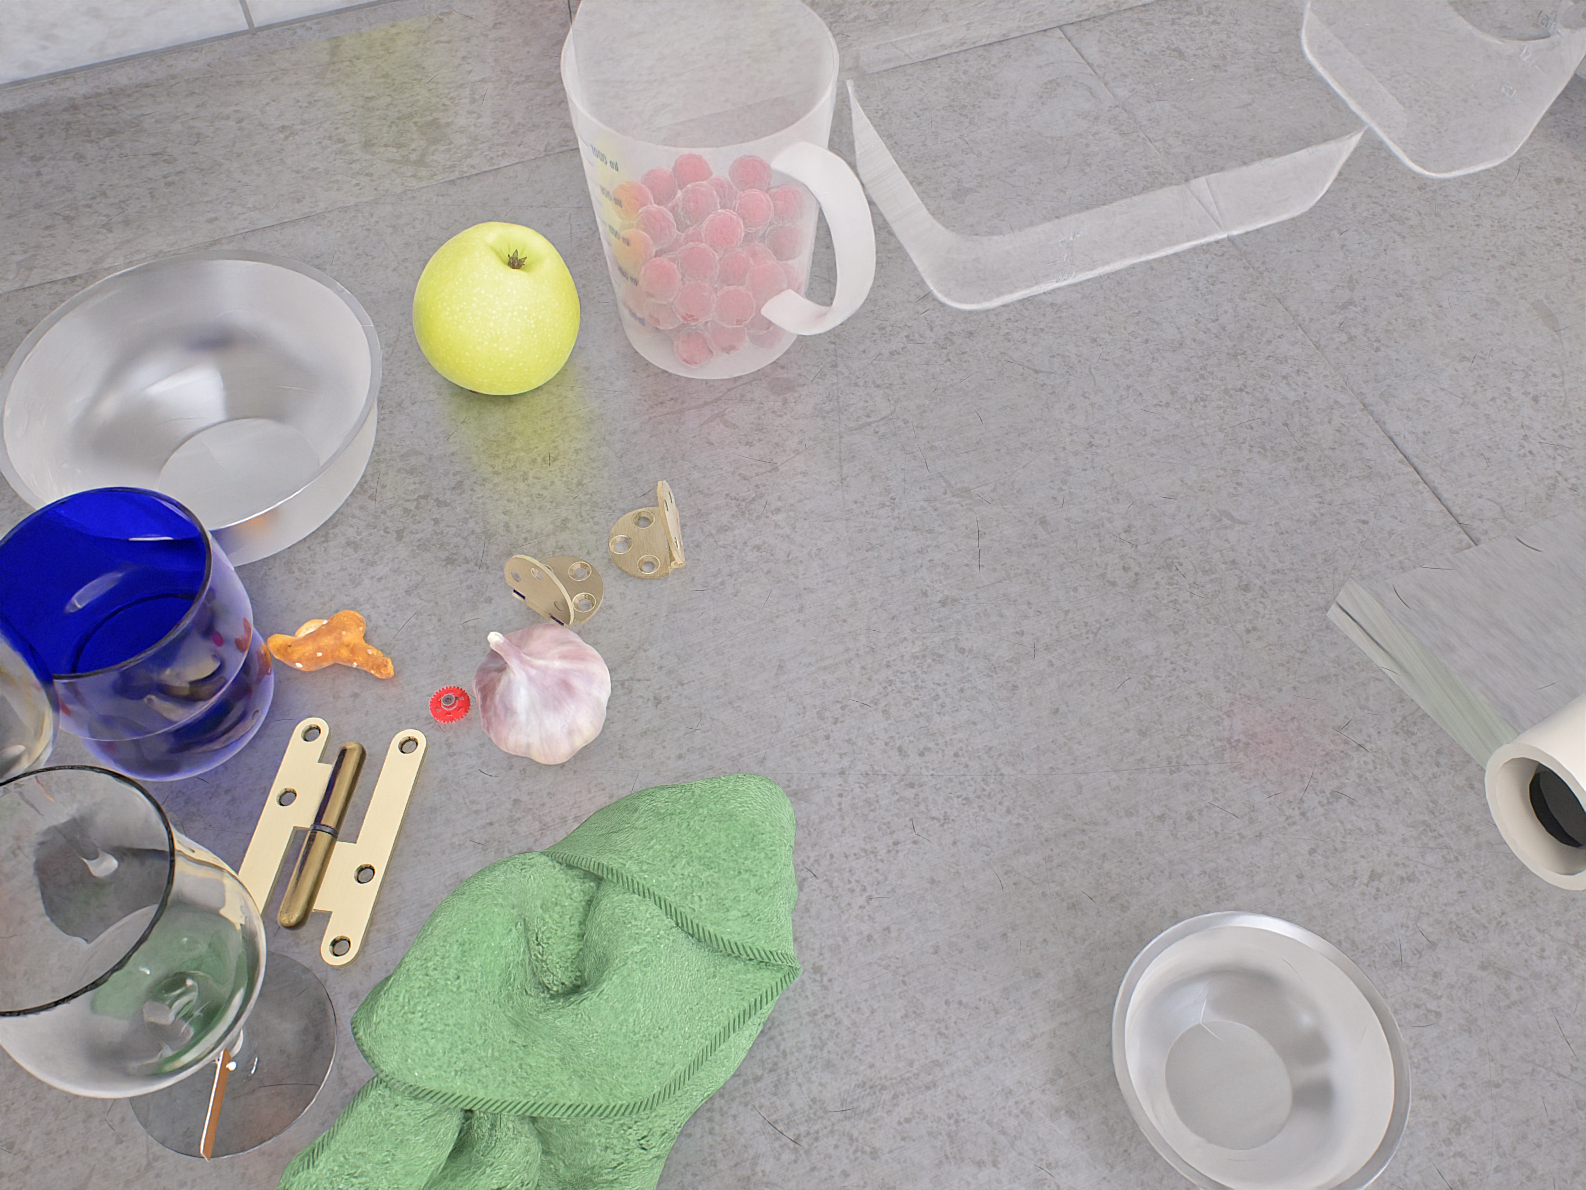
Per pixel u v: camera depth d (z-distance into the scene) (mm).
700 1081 495
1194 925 505
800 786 577
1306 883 558
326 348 662
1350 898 555
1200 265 742
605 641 613
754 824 496
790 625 619
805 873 557
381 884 546
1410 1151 504
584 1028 460
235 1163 495
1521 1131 508
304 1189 462
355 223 749
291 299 652
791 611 622
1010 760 585
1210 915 506
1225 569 638
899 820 570
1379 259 747
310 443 666
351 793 565
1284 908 552
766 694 600
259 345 671
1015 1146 503
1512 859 564
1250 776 582
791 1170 497
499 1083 460
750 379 695
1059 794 577
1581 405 694
